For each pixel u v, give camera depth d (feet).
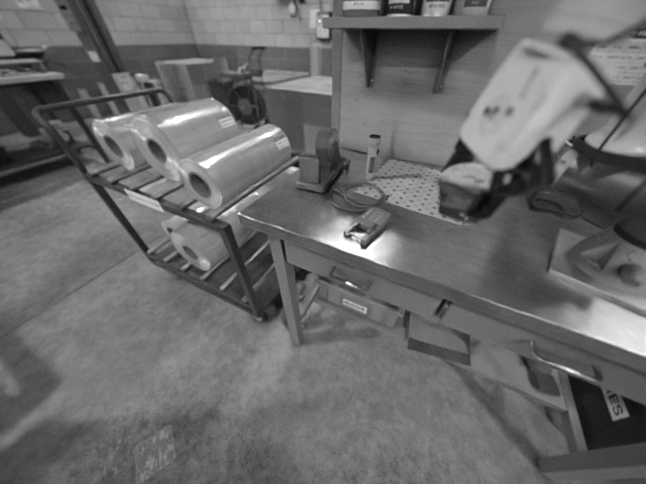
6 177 8.050
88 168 8.652
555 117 0.646
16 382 3.368
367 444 2.902
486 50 1.990
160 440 2.908
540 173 0.682
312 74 13.519
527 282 1.457
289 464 2.759
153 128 2.570
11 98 10.265
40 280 4.748
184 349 3.747
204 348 3.762
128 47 14.355
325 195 2.218
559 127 0.666
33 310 4.238
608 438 2.567
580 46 0.591
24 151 8.183
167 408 3.156
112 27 13.467
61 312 4.214
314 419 3.084
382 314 3.191
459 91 2.234
